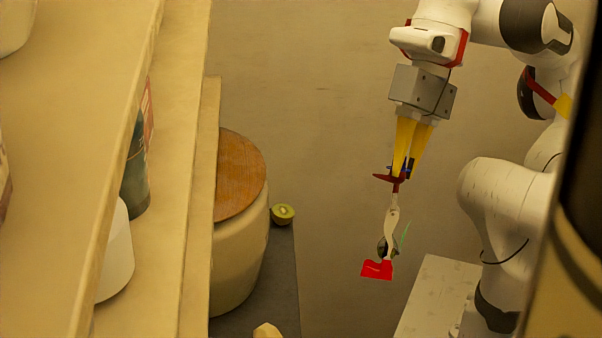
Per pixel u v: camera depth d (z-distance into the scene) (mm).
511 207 1217
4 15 462
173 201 802
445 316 1504
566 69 1398
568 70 1406
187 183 829
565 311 113
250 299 1574
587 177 106
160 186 824
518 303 1305
